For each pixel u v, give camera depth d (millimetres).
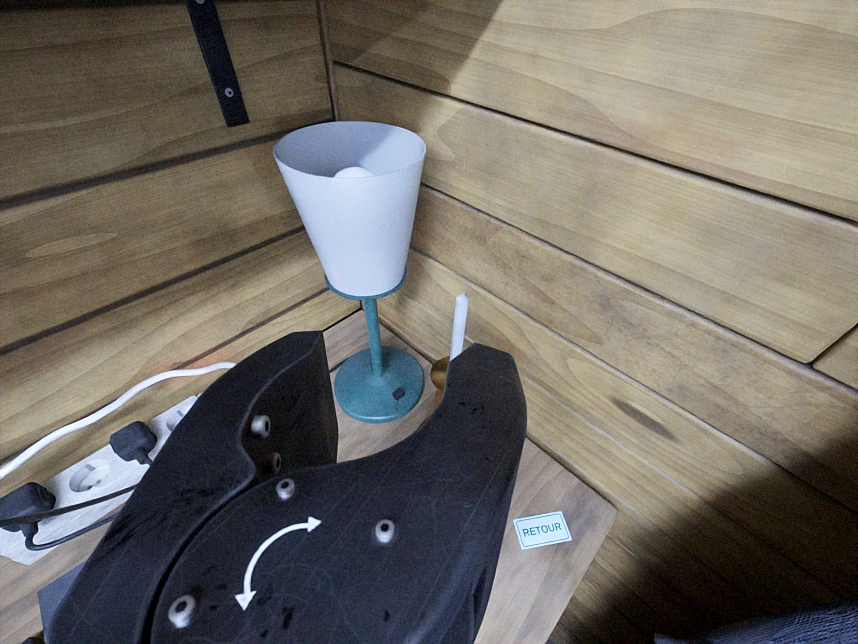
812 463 287
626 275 314
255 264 491
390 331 688
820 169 205
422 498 76
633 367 356
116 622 57
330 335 648
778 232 231
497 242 396
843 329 233
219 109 372
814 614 212
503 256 400
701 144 235
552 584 406
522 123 312
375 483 79
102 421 450
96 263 364
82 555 407
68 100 295
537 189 331
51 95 288
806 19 182
